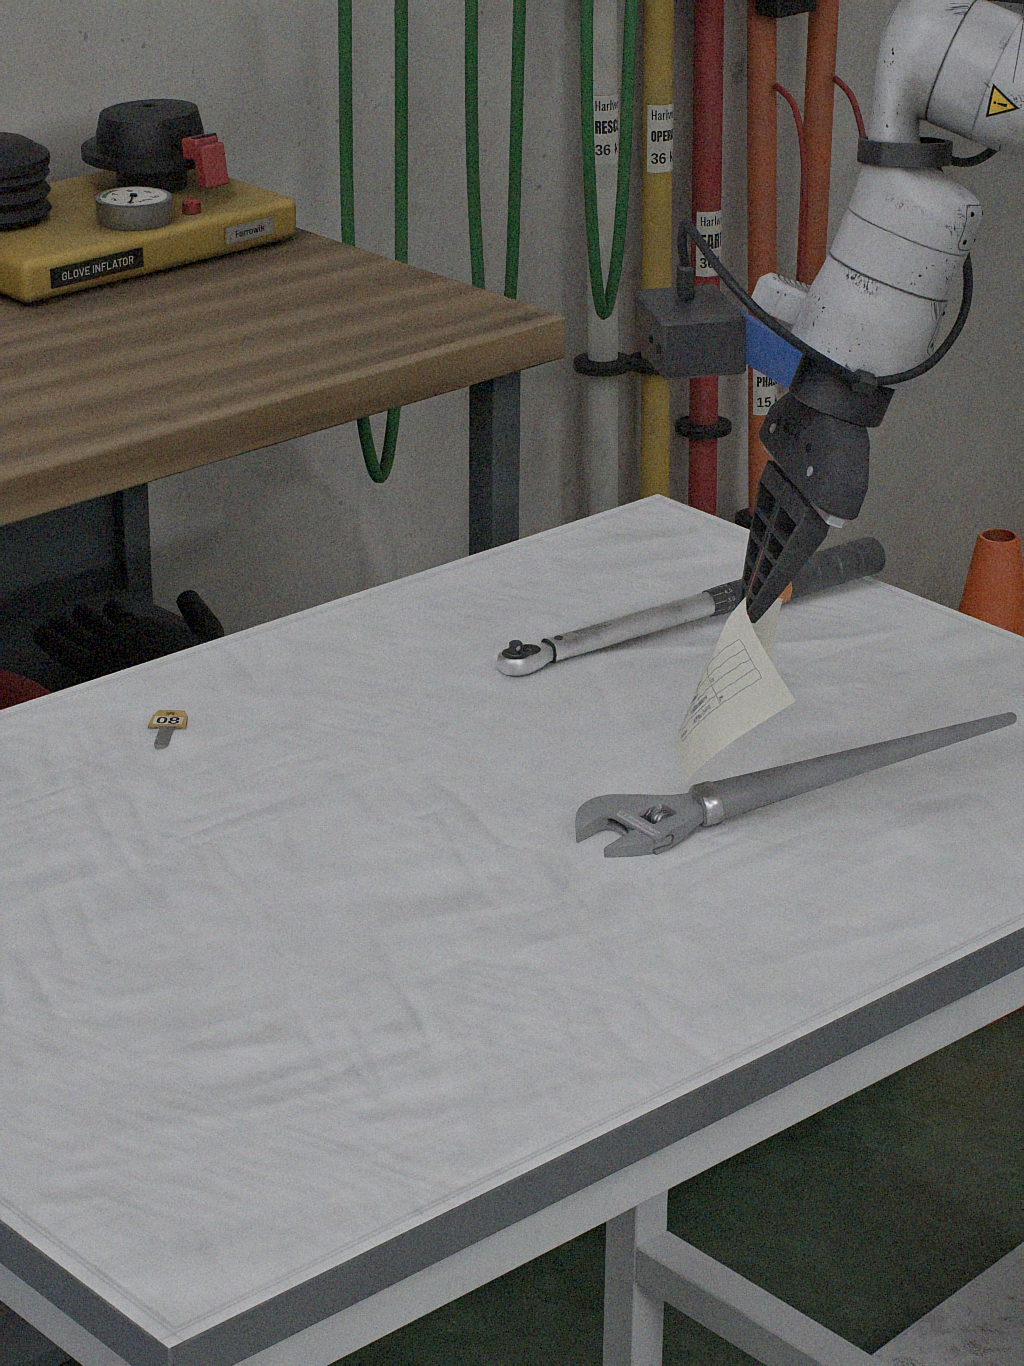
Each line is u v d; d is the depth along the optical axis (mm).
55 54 2796
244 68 2947
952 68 1665
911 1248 2911
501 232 3244
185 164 2630
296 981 1680
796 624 2116
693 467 3469
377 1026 1639
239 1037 1628
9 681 2609
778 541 1776
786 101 3484
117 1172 1514
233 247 2625
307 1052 1615
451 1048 1619
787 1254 2901
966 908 1759
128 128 2624
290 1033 1632
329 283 2572
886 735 1961
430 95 3118
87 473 2215
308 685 2021
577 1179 1545
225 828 1840
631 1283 2547
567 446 3413
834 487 1703
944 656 2070
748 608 1788
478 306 2520
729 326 1690
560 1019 1646
